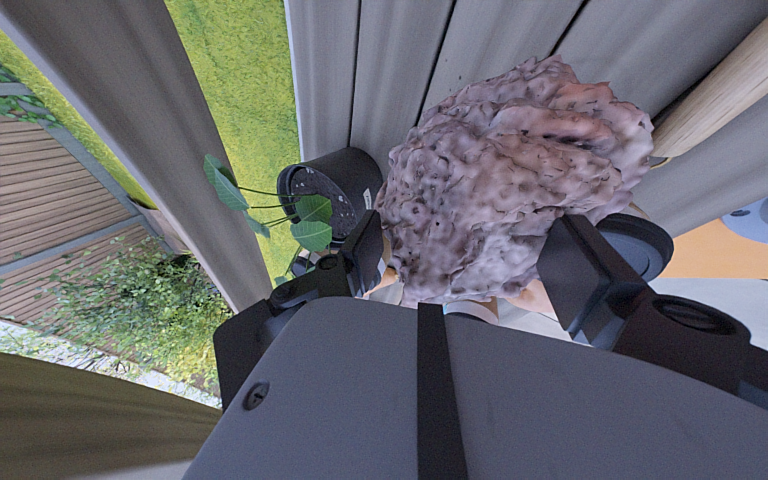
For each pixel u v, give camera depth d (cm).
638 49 16.8
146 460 14.8
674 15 15.8
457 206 9.4
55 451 11.6
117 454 13.8
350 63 24.6
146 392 27.3
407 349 5.2
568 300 8.5
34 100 299.1
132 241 430.8
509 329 5.5
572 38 17.5
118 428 16.3
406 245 10.9
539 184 8.9
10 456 10.3
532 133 9.2
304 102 30.0
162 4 18.2
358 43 23.4
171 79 19.9
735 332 5.8
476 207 9.2
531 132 9.2
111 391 21.5
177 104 20.8
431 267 10.2
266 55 127.7
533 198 8.8
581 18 16.9
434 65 22.1
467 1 18.5
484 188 9.0
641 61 17.0
